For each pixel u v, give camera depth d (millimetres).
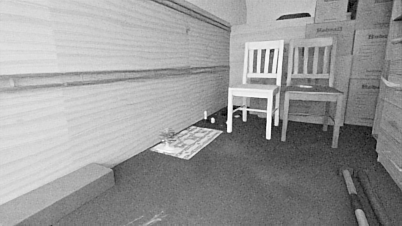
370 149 1571
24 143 914
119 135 1389
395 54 1202
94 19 1161
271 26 2837
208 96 2625
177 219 889
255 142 1744
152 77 1598
